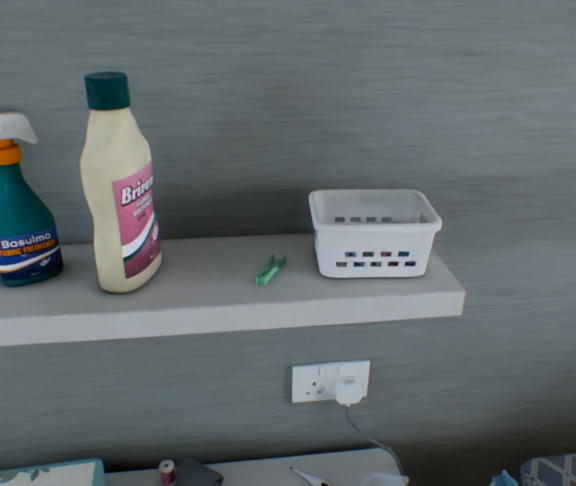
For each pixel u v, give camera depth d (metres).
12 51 0.698
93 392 0.959
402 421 1.086
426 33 0.752
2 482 0.921
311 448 1.089
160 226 0.833
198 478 0.957
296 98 0.771
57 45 0.701
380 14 0.733
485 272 0.947
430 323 0.982
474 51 0.771
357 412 1.060
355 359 0.998
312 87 0.766
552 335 1.033
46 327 0.656
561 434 1.168
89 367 0.934
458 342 1.011
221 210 0.833
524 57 0.784
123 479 1.009
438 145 0.829
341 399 0.996
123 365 0.941
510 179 0.871
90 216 0.812
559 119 0.834
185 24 0.709
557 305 1.001
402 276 0.734
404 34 0.749
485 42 0.767
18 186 0.669
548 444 1.177
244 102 0.764
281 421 1.045
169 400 0.988
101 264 0.677
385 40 0.750
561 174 0.878
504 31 0.764
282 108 0.775
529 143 0.846
